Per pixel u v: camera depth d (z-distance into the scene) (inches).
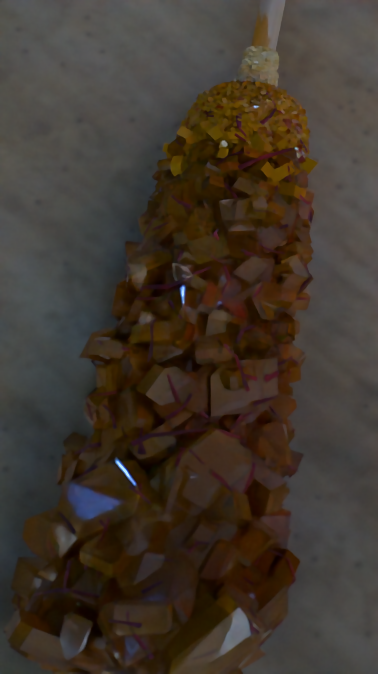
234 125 8.33
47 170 8.84
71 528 7.32
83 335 8.51
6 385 8.36
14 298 8.55
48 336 8.48
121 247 8.71
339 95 9.19
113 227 8.75
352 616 8.09
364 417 8.49
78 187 8.82
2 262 8.61
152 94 9.08
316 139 9.07
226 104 8.43
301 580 8.13
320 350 8.60
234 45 9.25
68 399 8.37
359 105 9.18
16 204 8.75
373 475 8.38
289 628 8.04
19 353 8.43
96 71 9.10
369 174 9.02
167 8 9.30
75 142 8.92
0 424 8.28
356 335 8.66
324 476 8.35
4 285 8.57
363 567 8.19
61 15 9.21
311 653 8.00
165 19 9.27
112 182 8.85
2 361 8.41
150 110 9.04
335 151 9.06
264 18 8.94
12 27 9.15
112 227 8.75
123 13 9.25
